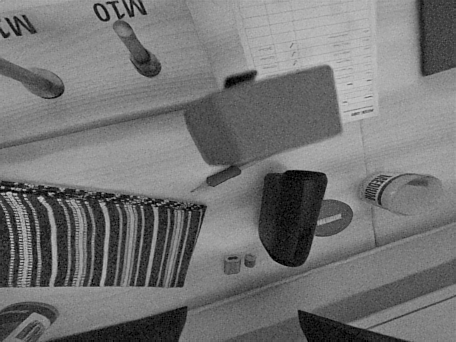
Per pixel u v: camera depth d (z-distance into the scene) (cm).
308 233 13.4
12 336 16.7
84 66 11.8
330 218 22.1
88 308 21.5
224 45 14.7
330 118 5.2
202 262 22.1
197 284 23.1
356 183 21.9
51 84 11.7
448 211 26.6
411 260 23.7
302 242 13.6
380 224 25.1
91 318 22.1
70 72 11.8
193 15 13.7
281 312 21.5
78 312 21.5
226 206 19.9
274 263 24.2
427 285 20.1
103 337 5.3
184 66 12.8
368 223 24.6
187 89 13.3
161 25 11.8
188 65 12.8
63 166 15.8
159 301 23.0
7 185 14.7
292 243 13.8
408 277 21.6
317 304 21.3
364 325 15.5
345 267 25.3
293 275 25.7
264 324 20.6
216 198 19.4
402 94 18.9
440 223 27.3
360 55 16.8
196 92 13.5
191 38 12.3
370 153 20.7
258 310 22.5
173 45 12.2
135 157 16.5
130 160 16.5
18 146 14.7
